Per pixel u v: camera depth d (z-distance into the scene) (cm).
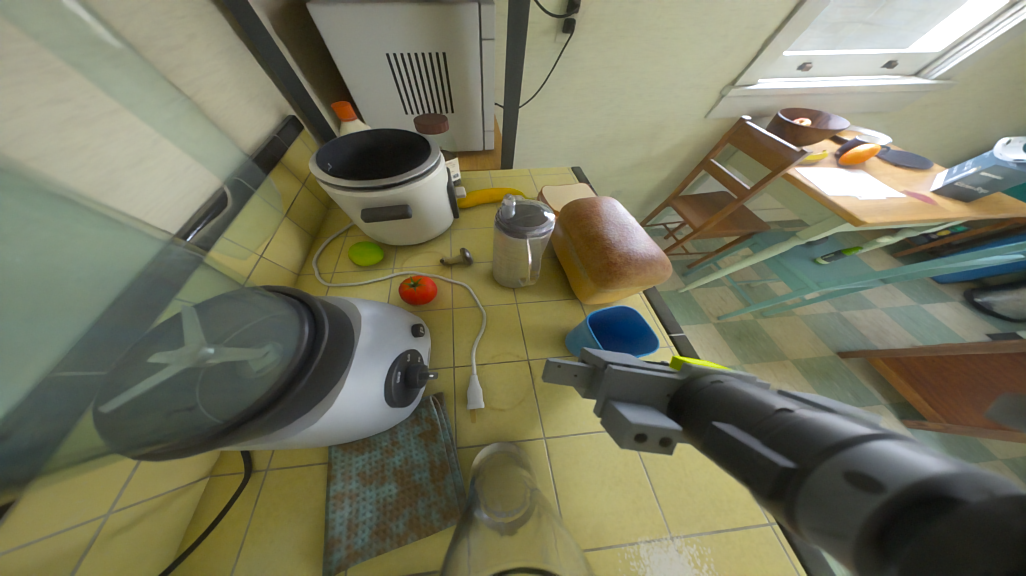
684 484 21.2
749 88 79.8
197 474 20.6
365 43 36.2
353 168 33.4
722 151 108.4
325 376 13.1
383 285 33.6
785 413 8.5
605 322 24.9
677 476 21.5
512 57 34.5
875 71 84.8
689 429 10.7
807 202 79.0
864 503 5.9
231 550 18.8
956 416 87.5
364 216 26.3
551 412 24.4
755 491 7.3
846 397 104.0
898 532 5.8
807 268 91.5
